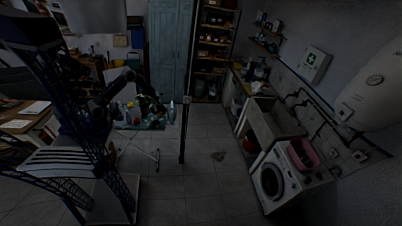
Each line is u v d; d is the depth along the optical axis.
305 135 1.804
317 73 1.549
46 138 1.511
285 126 2.098
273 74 2.553
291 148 1.477
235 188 2.054
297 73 2.007
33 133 1.291
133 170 2.007
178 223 1.598
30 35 0.351
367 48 1.137
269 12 2.551
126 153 2.185
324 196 1.468
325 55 1.404
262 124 1.919
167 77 2.784
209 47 3.060
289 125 2.017
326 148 1.502
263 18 2.566
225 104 3.328
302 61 1.746
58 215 1.397
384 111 0.843
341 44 1.332
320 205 1.503
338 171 1.335
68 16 0.772
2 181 1.580
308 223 1.630
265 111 2.462
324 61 1.452
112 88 1.005
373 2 1.130
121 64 2.914
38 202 1.458
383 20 1.075
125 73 1.040
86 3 0.749
